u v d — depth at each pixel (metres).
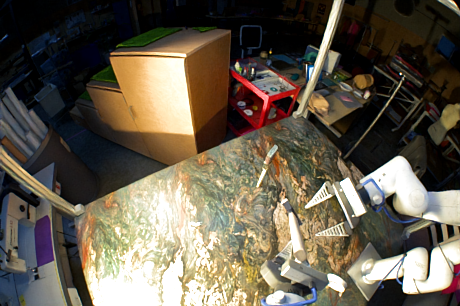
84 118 1.630
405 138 1.985
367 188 0.309
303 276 0.223
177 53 0.670
